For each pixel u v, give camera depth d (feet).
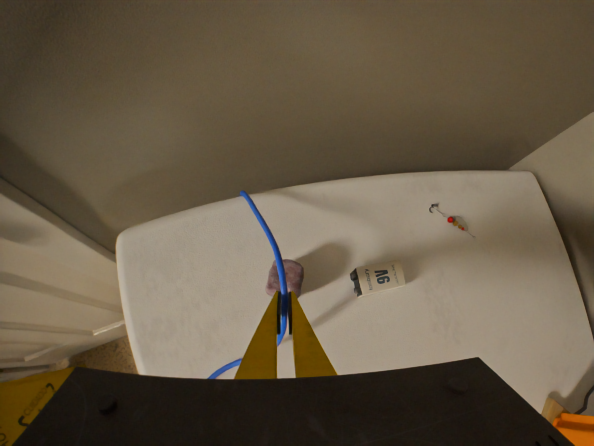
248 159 0.808
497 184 1.236
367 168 1.266
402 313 0.828
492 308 1.021
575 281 1.418
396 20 0.484
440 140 1.230
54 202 0.322
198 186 0.786
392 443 0.170
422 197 0.977
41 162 0.213
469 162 1.626
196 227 0.576
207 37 0.310
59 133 0.211
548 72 0.835
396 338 0.799
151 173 0.571
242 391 0.176
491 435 0.191
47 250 0.374
